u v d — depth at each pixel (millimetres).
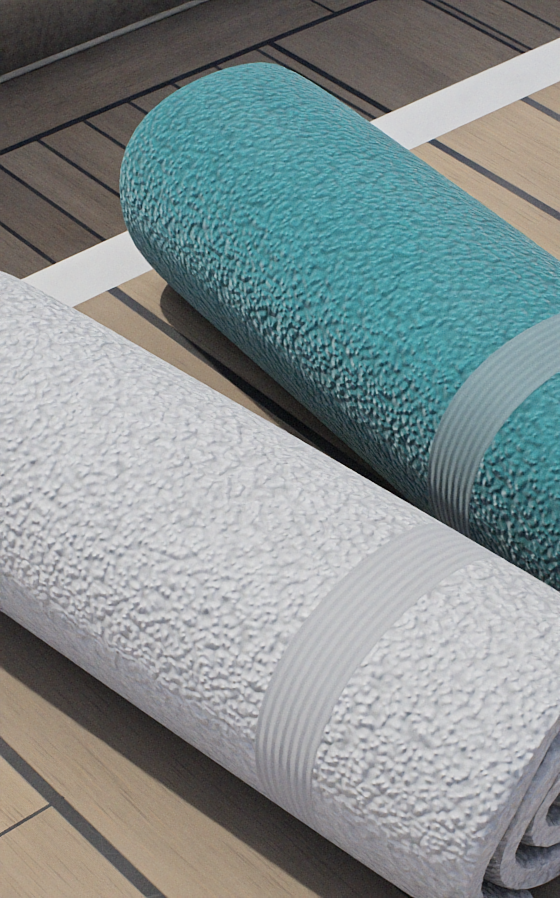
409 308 637
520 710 510
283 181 683
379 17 2148
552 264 651
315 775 534
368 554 547
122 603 563
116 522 567
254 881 569
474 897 523
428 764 512
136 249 797
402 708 518
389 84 2047
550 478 592
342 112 715
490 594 537
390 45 2105
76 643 586
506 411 606
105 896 564
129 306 762
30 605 593
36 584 584
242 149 698
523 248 655
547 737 509
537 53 912
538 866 546
